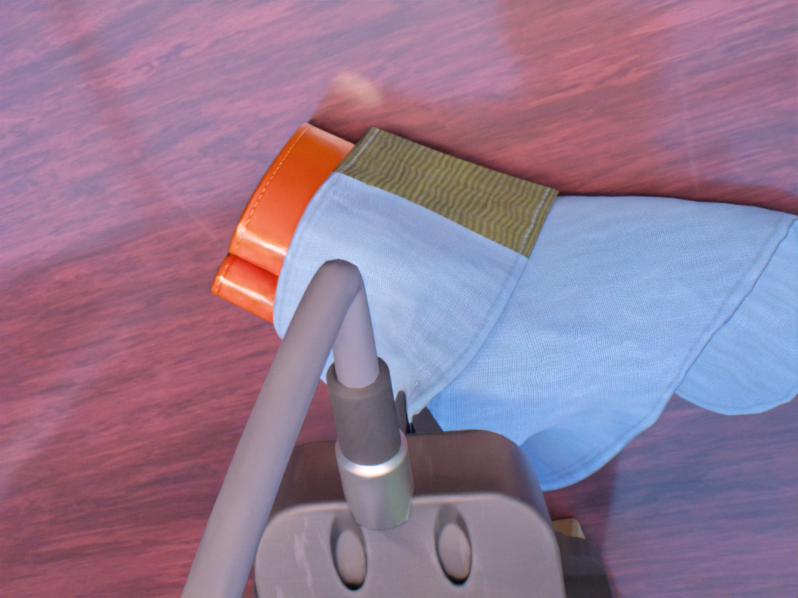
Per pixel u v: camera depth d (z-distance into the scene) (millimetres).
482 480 184
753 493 414
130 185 456
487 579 181
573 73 389
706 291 359
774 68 370
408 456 178
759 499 414
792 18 364
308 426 464
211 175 443
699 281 360
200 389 475
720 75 375
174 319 468
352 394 168
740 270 362
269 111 428
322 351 149
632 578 439
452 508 180
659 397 353
